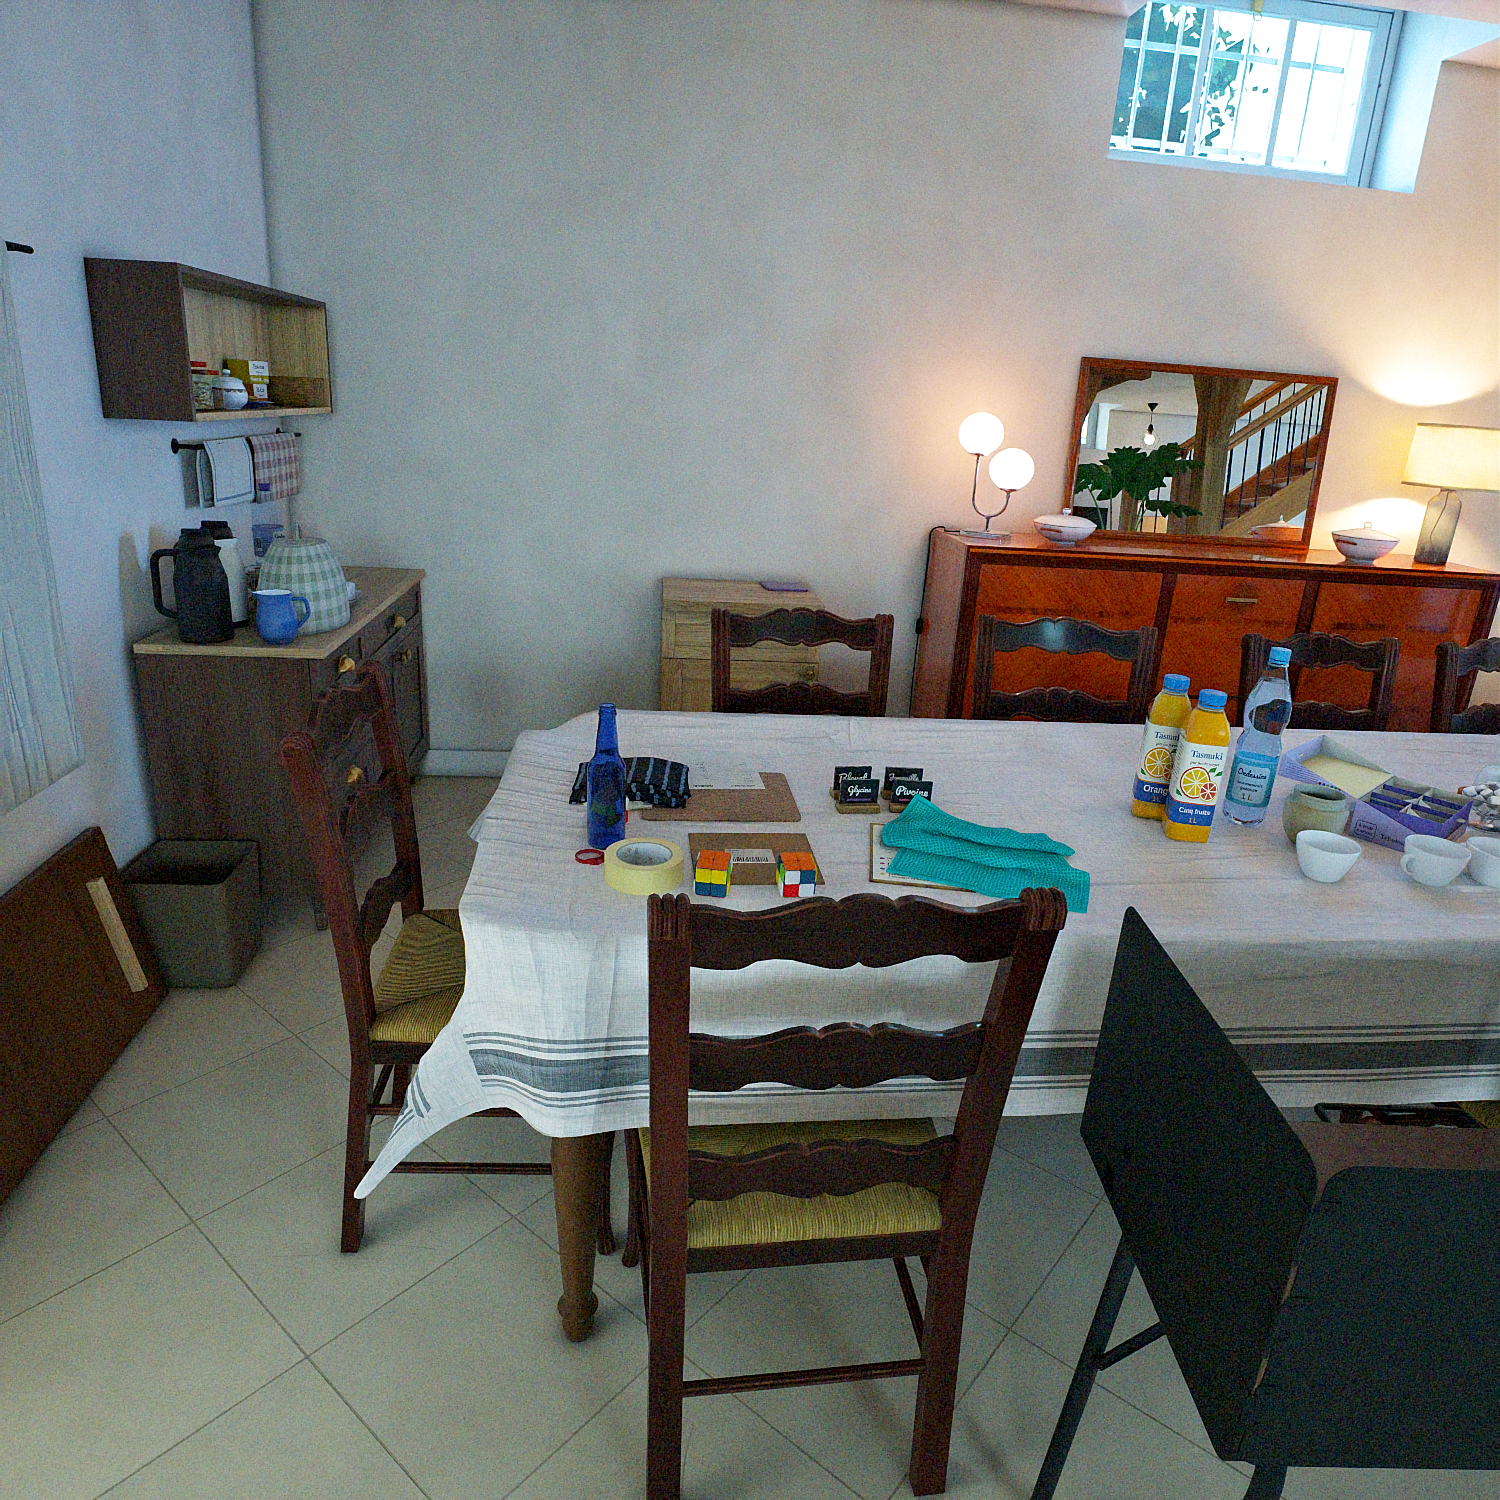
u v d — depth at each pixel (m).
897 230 3.425
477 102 3.177
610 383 3.498
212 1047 2.252
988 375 3.615
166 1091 2.104
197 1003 2.405
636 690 3.874
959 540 3.434
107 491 2.322
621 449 3.575
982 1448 1.479
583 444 3.557
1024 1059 1.421
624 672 3.846
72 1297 1.618
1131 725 2.317
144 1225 1.768
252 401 2.819
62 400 2.126
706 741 2.095
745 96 3.246
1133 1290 1.770
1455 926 1.466
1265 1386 0.792
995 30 3.252
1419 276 3.644
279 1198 1.851
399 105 3.158
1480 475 3.497
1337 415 3.787
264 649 2.456
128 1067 2.167
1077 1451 1.481
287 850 2.634
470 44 3.122
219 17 2.810
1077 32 3.276
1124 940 1.110
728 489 3.658
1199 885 1.588
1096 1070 1.169
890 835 1.651
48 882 2.065
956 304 3.524
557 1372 1.557
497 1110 1.683
